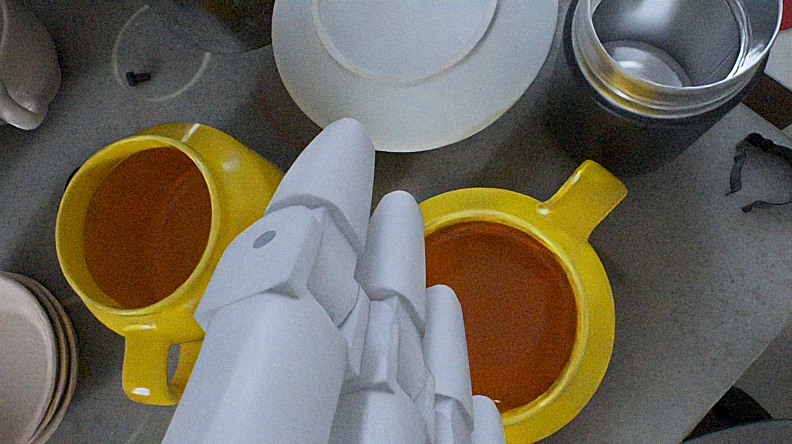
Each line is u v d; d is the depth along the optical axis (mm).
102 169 266
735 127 298
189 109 362
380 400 62
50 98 382
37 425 299
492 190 240
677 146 236
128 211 318
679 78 288
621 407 284
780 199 287
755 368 1067
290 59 297
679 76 288
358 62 280
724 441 812
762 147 291
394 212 97
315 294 57
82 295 244
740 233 288
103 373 341
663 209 297
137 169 306
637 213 299
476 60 271
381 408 61
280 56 302
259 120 351
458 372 90
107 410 336
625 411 283
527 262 298
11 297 329
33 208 371
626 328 290
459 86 272
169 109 365
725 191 293
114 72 378
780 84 285
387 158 331
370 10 283
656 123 207
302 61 292
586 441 284
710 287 286
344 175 73
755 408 911
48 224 367
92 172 262
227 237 248
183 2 311
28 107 353
